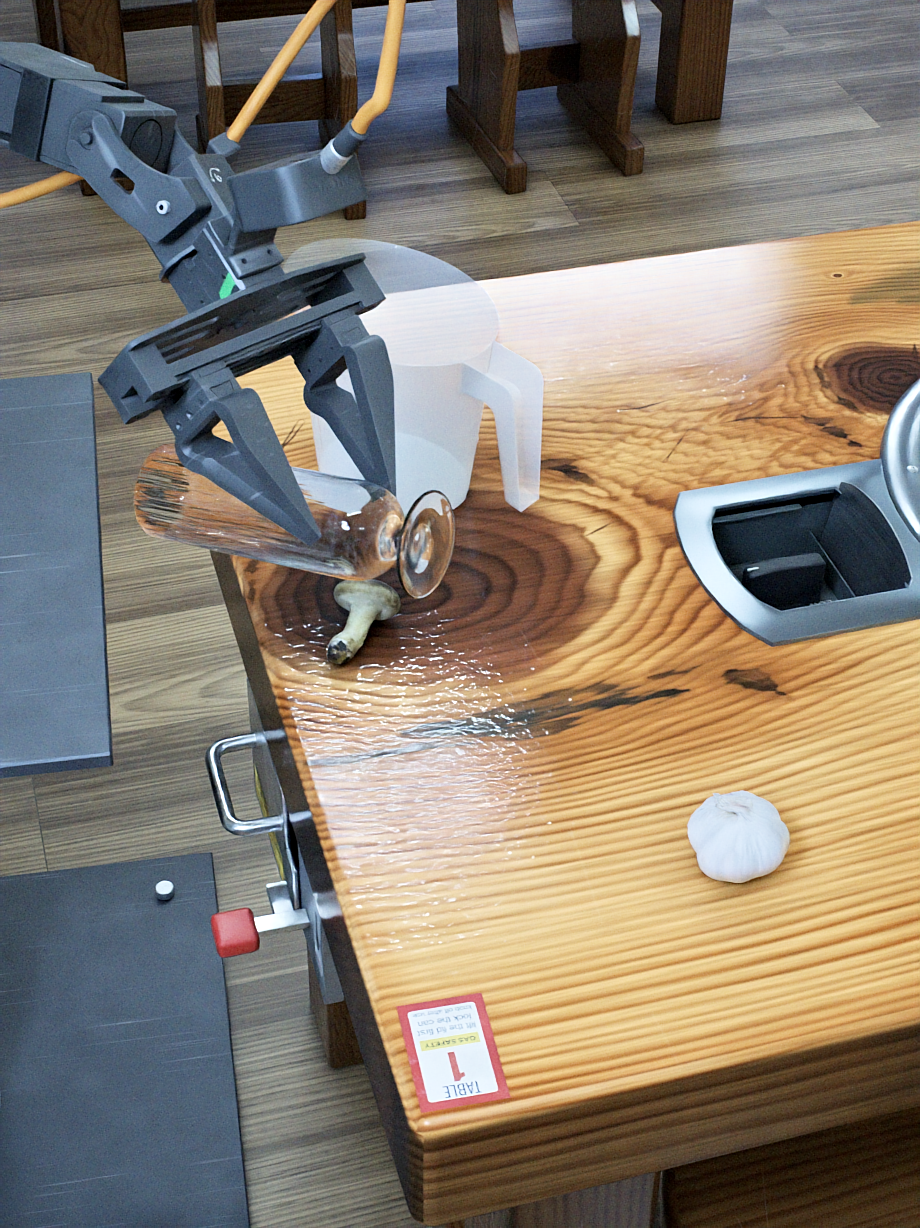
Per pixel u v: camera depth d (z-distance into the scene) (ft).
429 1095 2.948
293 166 2.736
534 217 9.824
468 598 3.847
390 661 3.701
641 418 4.333
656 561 3.945
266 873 6.432
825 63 11.257
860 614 3.810
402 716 3.586
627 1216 3.602
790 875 3.301
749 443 4.265
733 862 3.200
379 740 3.536
